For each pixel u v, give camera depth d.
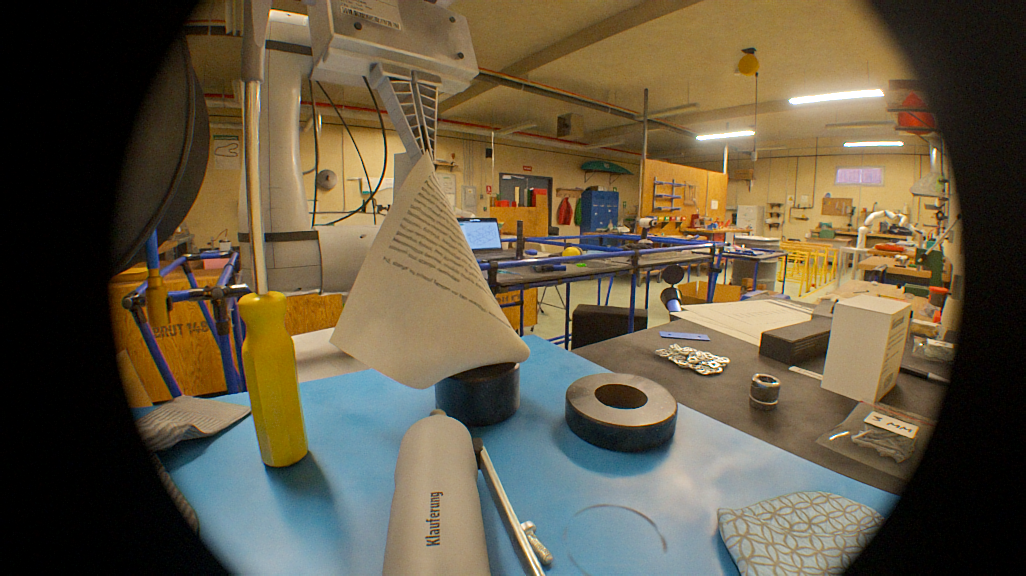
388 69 0.277
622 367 0.450
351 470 0.214
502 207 6.885
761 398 0.343
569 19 3.970
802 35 3.833
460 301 0.261
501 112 8.109
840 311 0.367
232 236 6.152
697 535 0.171
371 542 0.164
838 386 0.369
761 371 0.435
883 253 3.189
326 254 0.662
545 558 0.155
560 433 0.262
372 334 0.250
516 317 3.342
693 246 2.325
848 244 7.310
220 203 5.963
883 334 0.329
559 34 4.352
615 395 0.299
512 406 0.281
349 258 0.688
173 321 1.817
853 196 8.520
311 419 0.266
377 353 0.246
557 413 0.289
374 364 0.244
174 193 0.296
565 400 0.281
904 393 0.353
